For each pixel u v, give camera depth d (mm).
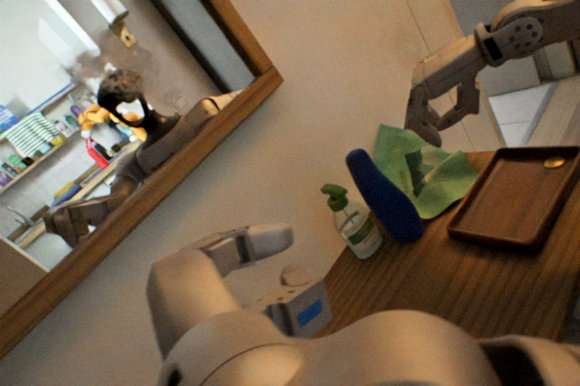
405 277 560
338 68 680
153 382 501
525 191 539
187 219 522
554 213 476
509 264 476
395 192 558
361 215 609
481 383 91
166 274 186
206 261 198
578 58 1915
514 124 1946
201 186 533
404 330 108
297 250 638
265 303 193
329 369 107
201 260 198
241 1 560
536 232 460
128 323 480
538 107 1931
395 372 90
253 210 584
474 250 523
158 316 167
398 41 778
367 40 723
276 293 204
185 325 155
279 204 613
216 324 139
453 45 460
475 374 94
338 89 682
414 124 494
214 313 159
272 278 609
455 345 104
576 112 1752
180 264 195
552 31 400
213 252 233
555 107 1860
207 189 538
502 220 525
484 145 1001
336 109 680
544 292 426
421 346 100
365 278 607
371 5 727
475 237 515
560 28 394
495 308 445
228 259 243
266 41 589
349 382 94
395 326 111
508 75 2103
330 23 666
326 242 676
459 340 109
